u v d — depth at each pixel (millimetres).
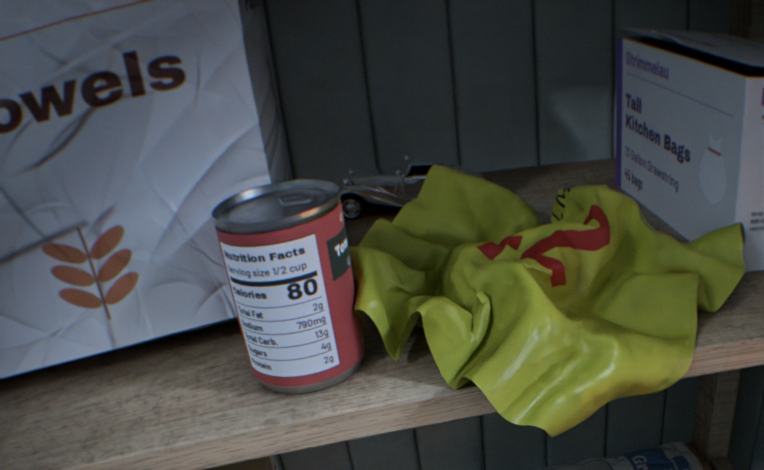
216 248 416
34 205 361
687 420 1059
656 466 903
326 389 407
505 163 772
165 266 412
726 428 954
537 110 747
